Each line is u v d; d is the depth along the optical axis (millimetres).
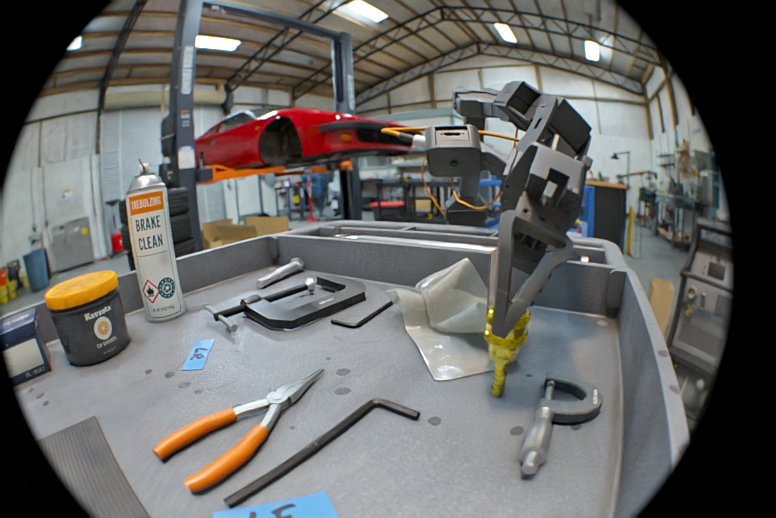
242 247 624
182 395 252
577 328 324
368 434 212
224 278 597
